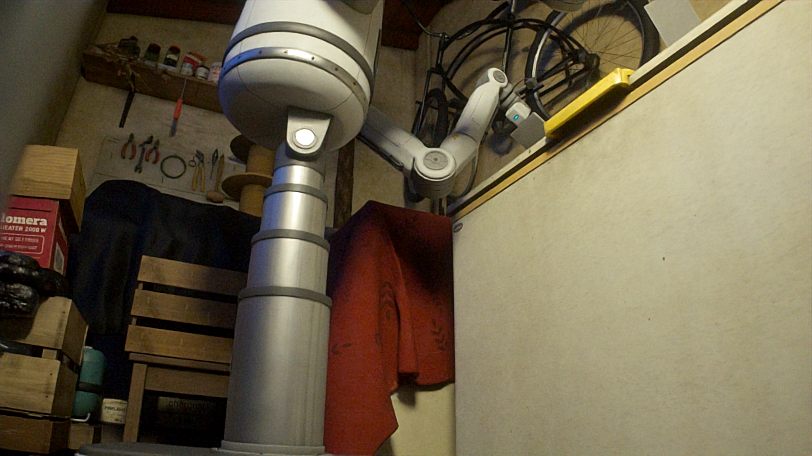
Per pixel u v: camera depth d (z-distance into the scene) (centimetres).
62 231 120.7
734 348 59.7
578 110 92.1
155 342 130.3
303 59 87.2
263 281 80.4
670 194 74.0
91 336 188.7
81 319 113.6
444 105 255.6
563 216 95.9
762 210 59.6
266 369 73.4
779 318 55.0
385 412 115.0
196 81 263.9
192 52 288.0
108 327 155.2
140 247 166.4
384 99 355.1
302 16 90.4
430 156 116.8
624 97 85.8
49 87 10.7
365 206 146.7
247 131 102.4
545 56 234.9
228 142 288.2
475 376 111.7
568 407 84.5
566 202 95.9
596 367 80.9
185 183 265.8
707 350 63.3
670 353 68.6
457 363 119.4
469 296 120.6
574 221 92.9
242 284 147.5
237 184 257.0
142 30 286.0
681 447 63.3
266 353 74.4
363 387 116.1
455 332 123.2
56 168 114.7
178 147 272.7
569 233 93.5
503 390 101.8
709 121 69.3
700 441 60.9
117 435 210.0
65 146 242.5
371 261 135.2
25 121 9.8
